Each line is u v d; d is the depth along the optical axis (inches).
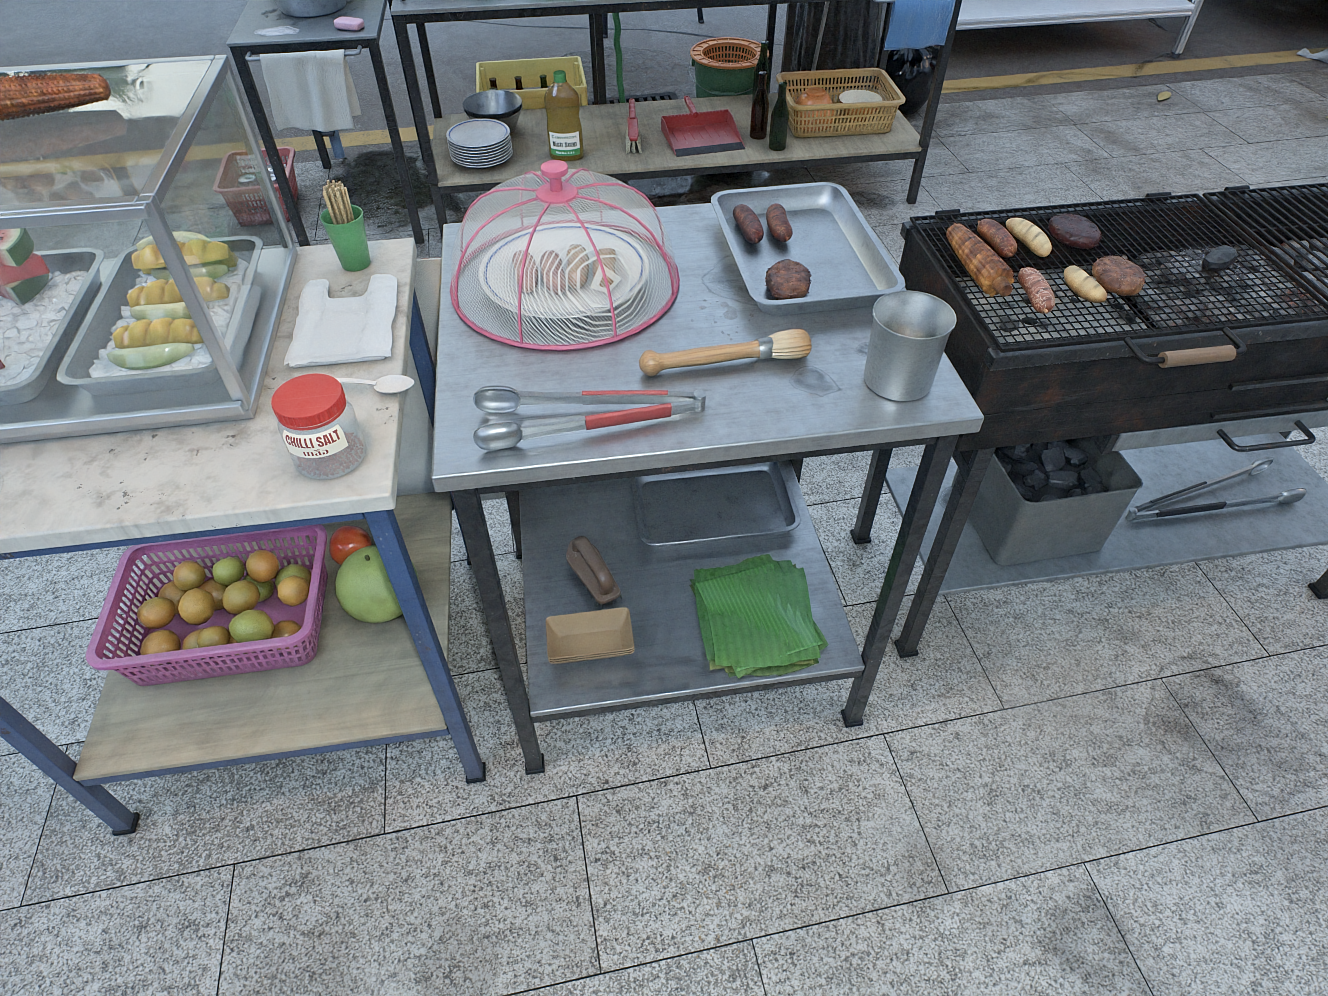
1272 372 51.52
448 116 121.09
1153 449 74.31
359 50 93.83
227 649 55.03
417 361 59.60
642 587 63.79
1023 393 49.46
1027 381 48.80
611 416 40.31
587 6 95.72
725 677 58.54
